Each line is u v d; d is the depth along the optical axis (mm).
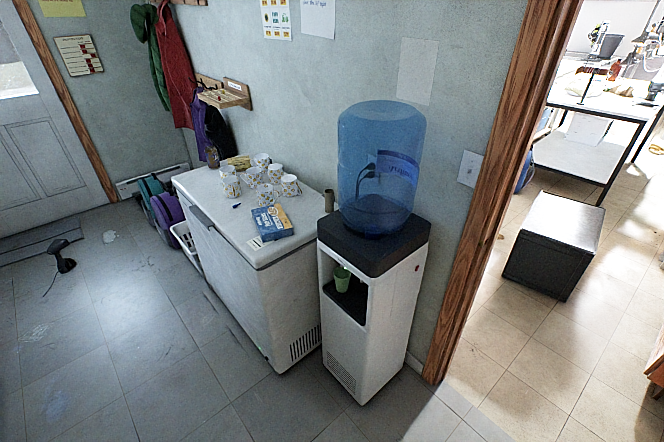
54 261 2518
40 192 2786
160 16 2270
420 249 1210
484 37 869
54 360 1843
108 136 2929
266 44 1632
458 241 1203
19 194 2703
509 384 1685
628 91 2957
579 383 1683
